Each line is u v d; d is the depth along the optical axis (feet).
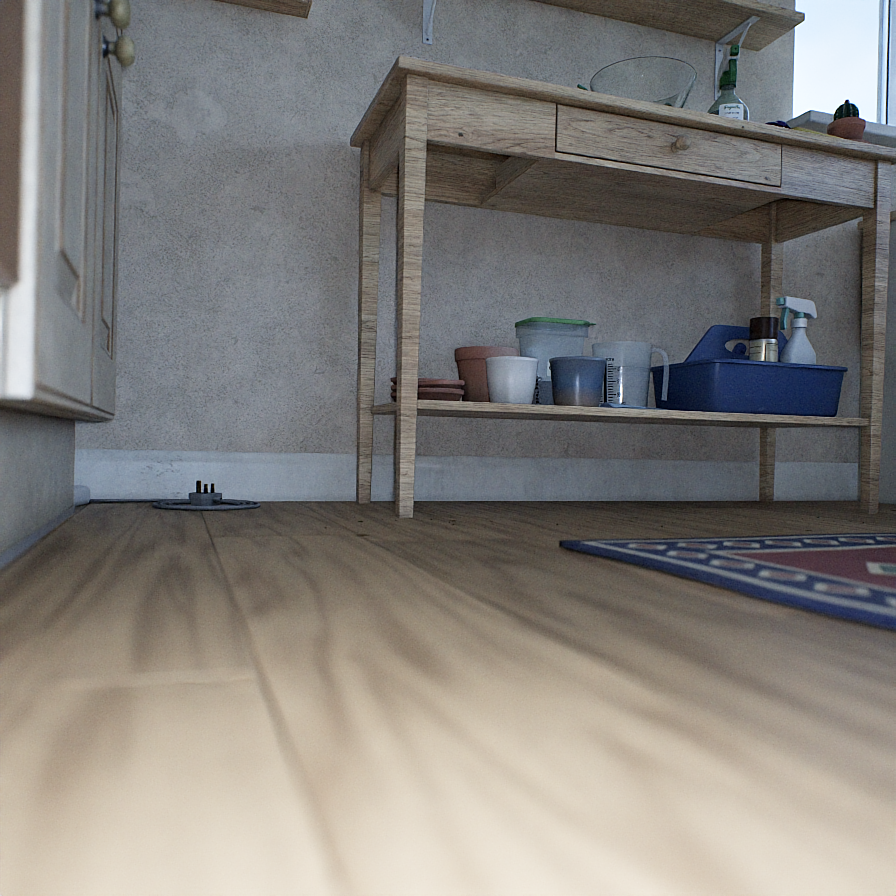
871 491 5.440
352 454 5.507
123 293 5.022
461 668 1.457
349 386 5.501
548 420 6.001
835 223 5.812
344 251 5.480
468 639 1.675
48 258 1.956
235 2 5.198
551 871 0.768
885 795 0.956
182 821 0.852
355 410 5.516
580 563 2.804
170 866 0.762
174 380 5.126
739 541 3.315
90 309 2.932
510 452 5.902
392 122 4.713
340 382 5.480
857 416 6.981
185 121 5.133
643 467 6.250
